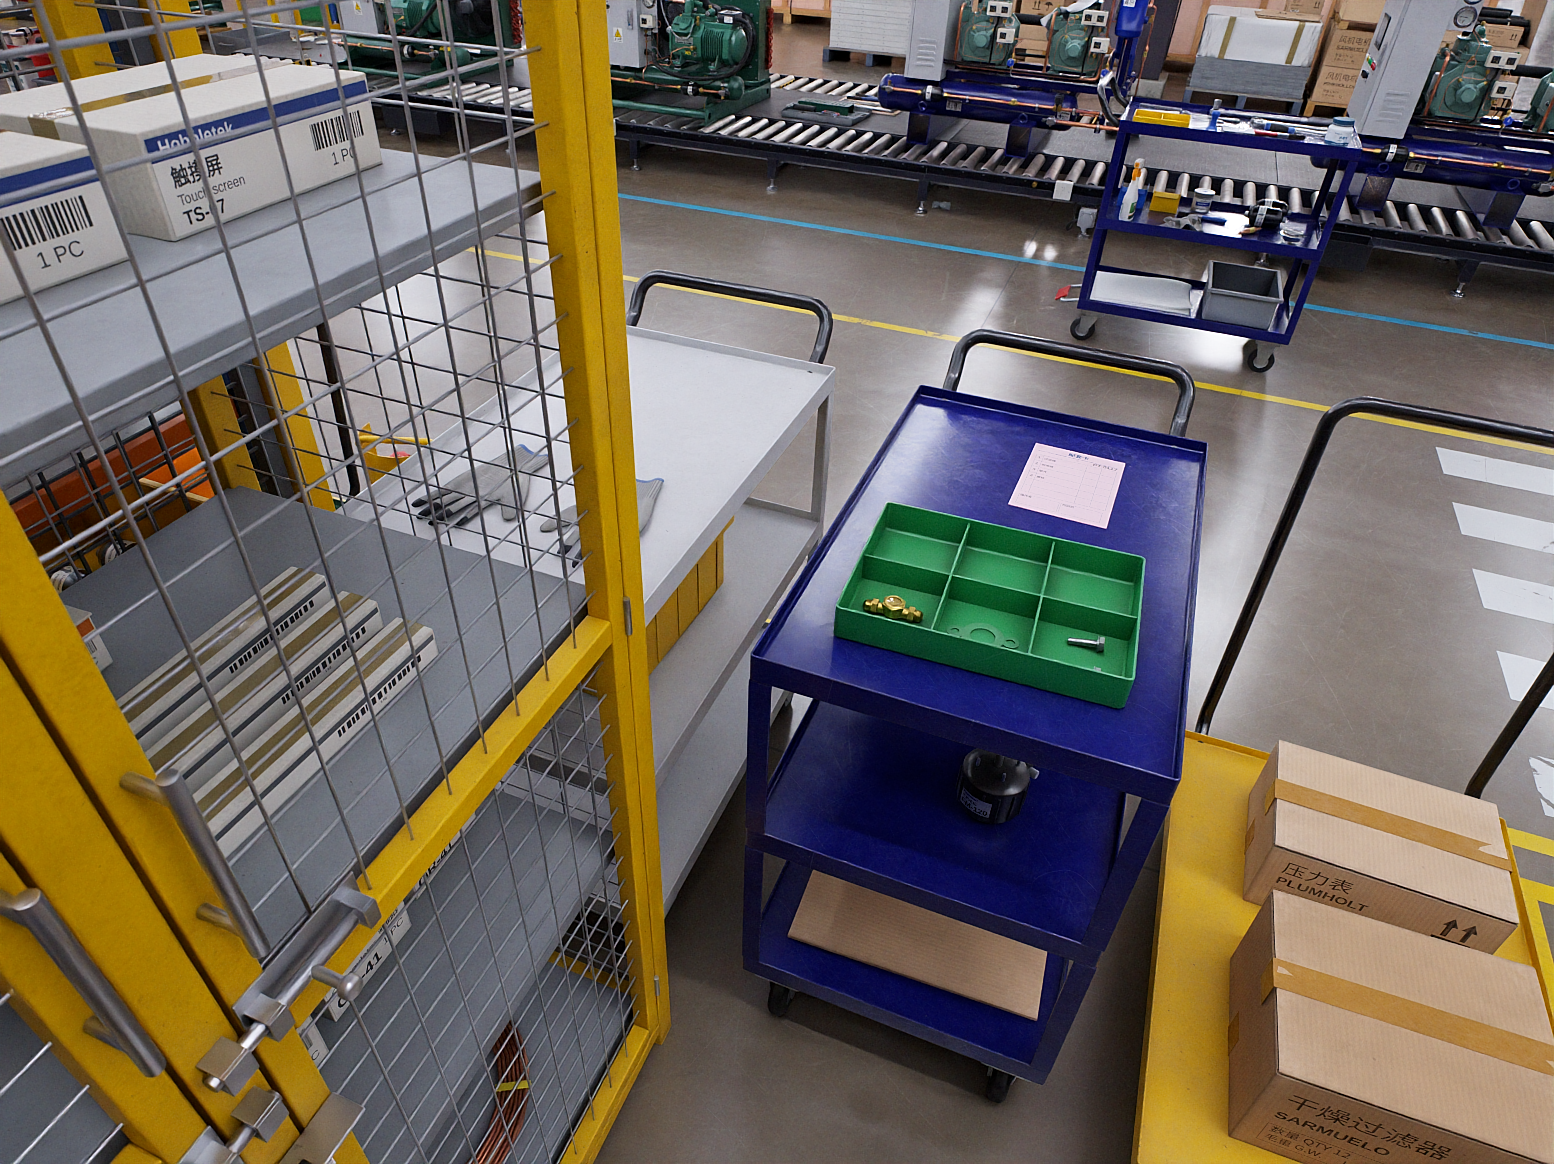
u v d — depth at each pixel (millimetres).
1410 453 3418
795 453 3278
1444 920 1533
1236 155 5597
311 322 608
